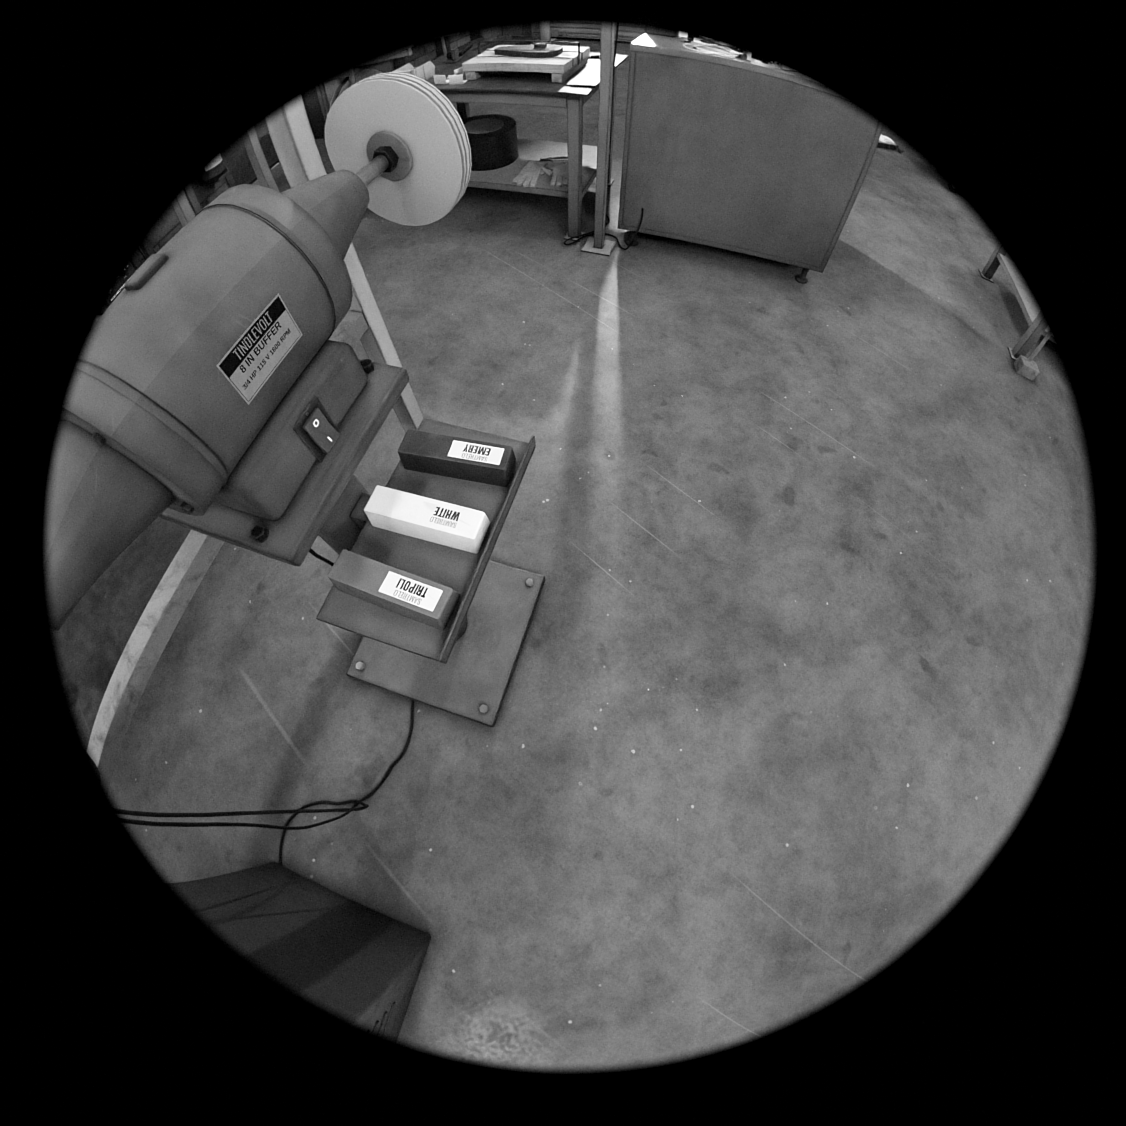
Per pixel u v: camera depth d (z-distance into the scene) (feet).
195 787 3.476
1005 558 4.342
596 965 3.004
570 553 4.396
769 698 3.818
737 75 4.044
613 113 6.279
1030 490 4.708
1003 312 6.157
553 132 8.307
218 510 1.458
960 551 4.381
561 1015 2.844
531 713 3.785
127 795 3.385
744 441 4.949
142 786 3.439
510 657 3.868
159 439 0.942
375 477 4.777
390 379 1.690
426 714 3.782
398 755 3.642
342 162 1.744
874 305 6.002
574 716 3.774
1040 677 3.796
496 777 3.577
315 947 2.295
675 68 4.181
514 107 9.000
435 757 3.639
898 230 6.972
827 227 5.274
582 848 3.357
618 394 5.235
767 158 4.798
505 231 6.674
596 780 3.566
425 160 1.676
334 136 1.632
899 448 4.926
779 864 3.274
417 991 2.899
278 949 2.081
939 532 4.474
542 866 3.304
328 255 1.263
